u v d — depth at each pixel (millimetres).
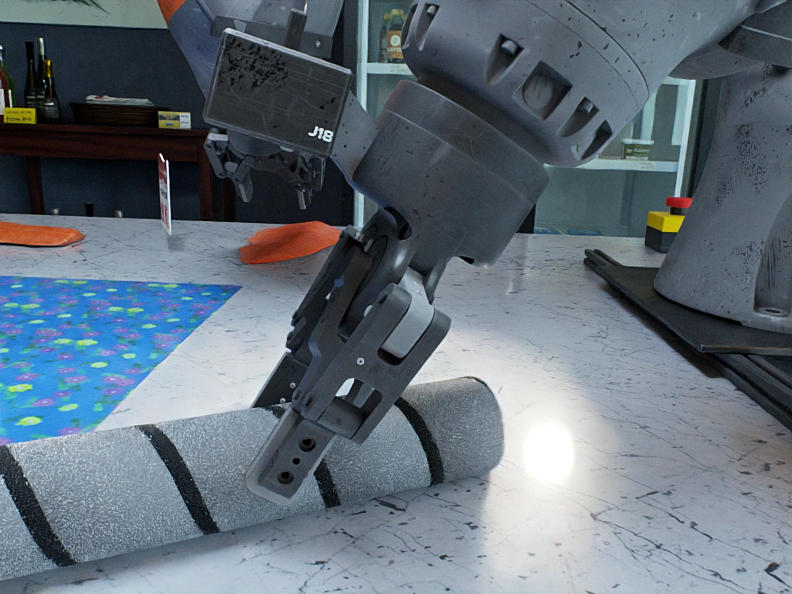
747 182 561
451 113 249
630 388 477
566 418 423
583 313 666
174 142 2663
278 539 291
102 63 2985
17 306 616
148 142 2665
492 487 339
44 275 738
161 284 714
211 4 545
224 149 787
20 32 2961
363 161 266
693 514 322
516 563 281
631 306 699
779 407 431
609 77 241
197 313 615
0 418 393
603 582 271
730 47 275
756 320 540
